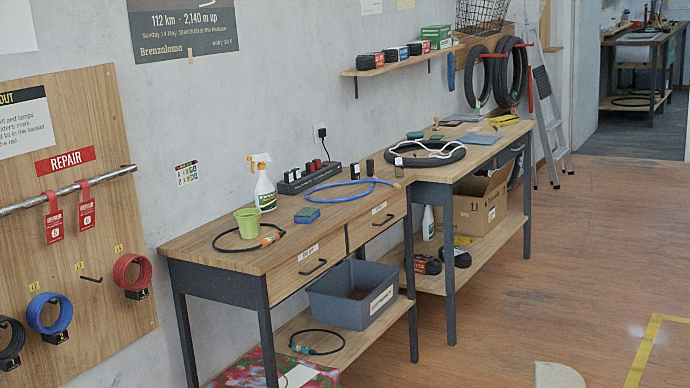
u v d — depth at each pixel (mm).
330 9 3071
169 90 2314
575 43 6139
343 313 2830
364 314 2807
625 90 8046
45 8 1901
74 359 2076
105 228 2126
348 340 2769
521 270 4037
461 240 3721
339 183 2821
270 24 2728
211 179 2529
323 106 3099
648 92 7986
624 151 6323
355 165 2855
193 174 2441
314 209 2461
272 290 2185
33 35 1874
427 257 3449
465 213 3820
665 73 7531
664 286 3712
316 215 2451
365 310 2809
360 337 2785
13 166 1850
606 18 7529
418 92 3890
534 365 1285
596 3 6618
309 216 2401
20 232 1886
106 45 2083
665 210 4803
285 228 2387
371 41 3399
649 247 4218
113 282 2173
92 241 2090
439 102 4141
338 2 3120
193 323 2522
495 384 2959
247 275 2147
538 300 3664
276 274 2194
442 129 3908
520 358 3139
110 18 2086
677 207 4842
